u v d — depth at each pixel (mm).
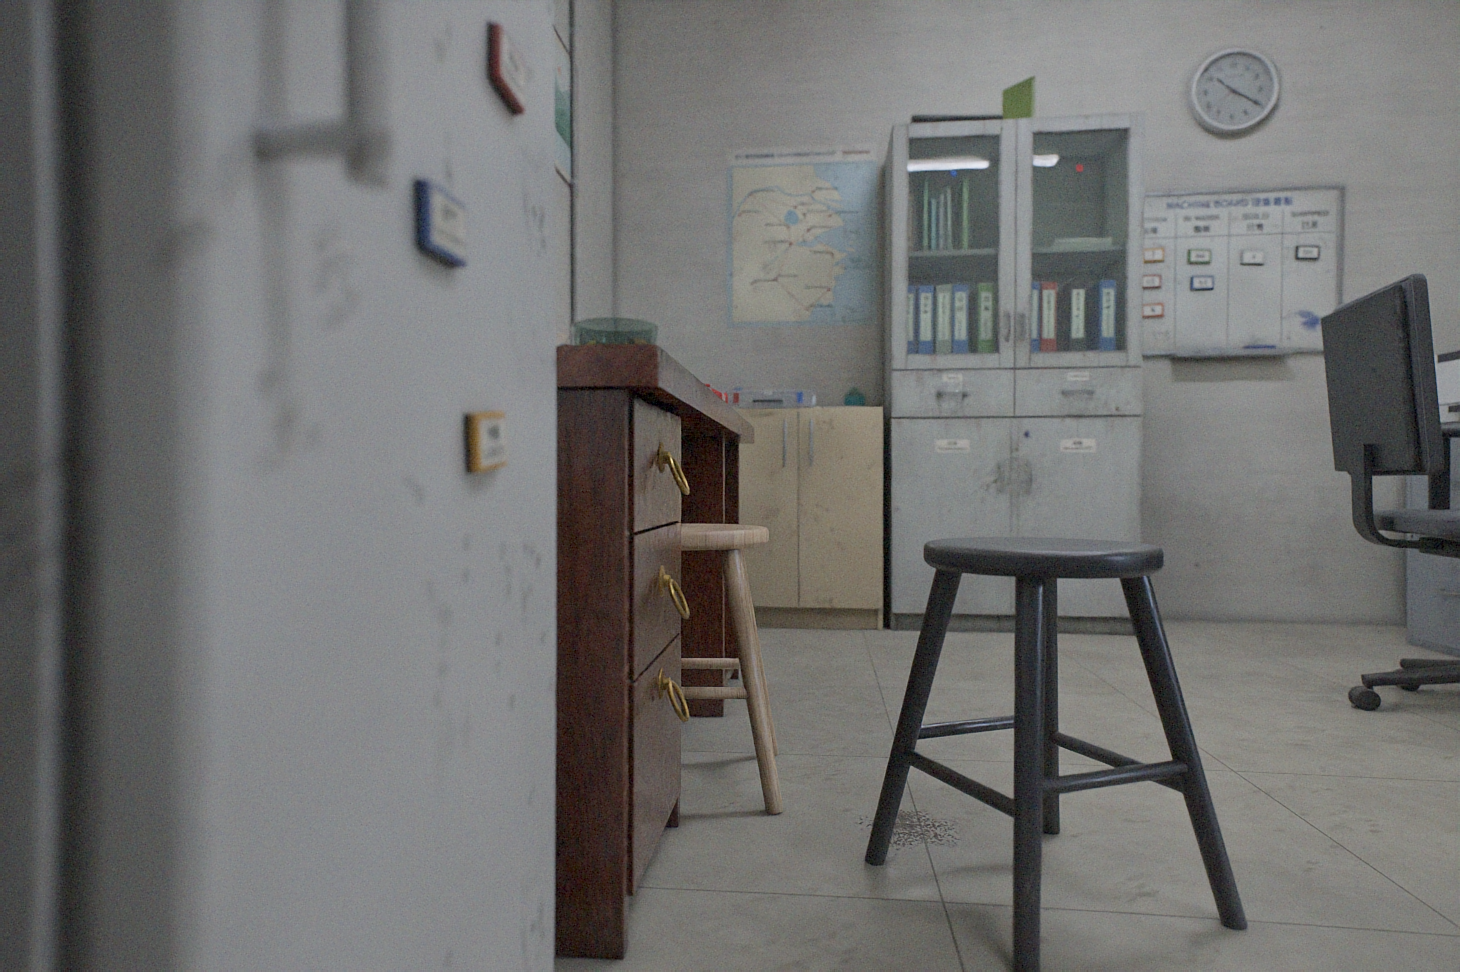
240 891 411
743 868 1255
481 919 699
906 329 3241
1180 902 1168
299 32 457
